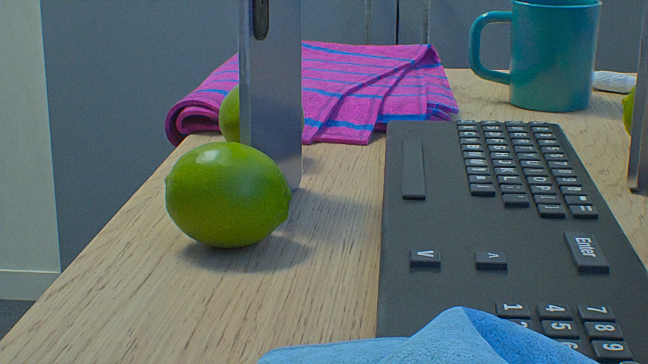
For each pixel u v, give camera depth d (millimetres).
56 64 1742
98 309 517
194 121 861
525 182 671
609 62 1645
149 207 669
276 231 627
